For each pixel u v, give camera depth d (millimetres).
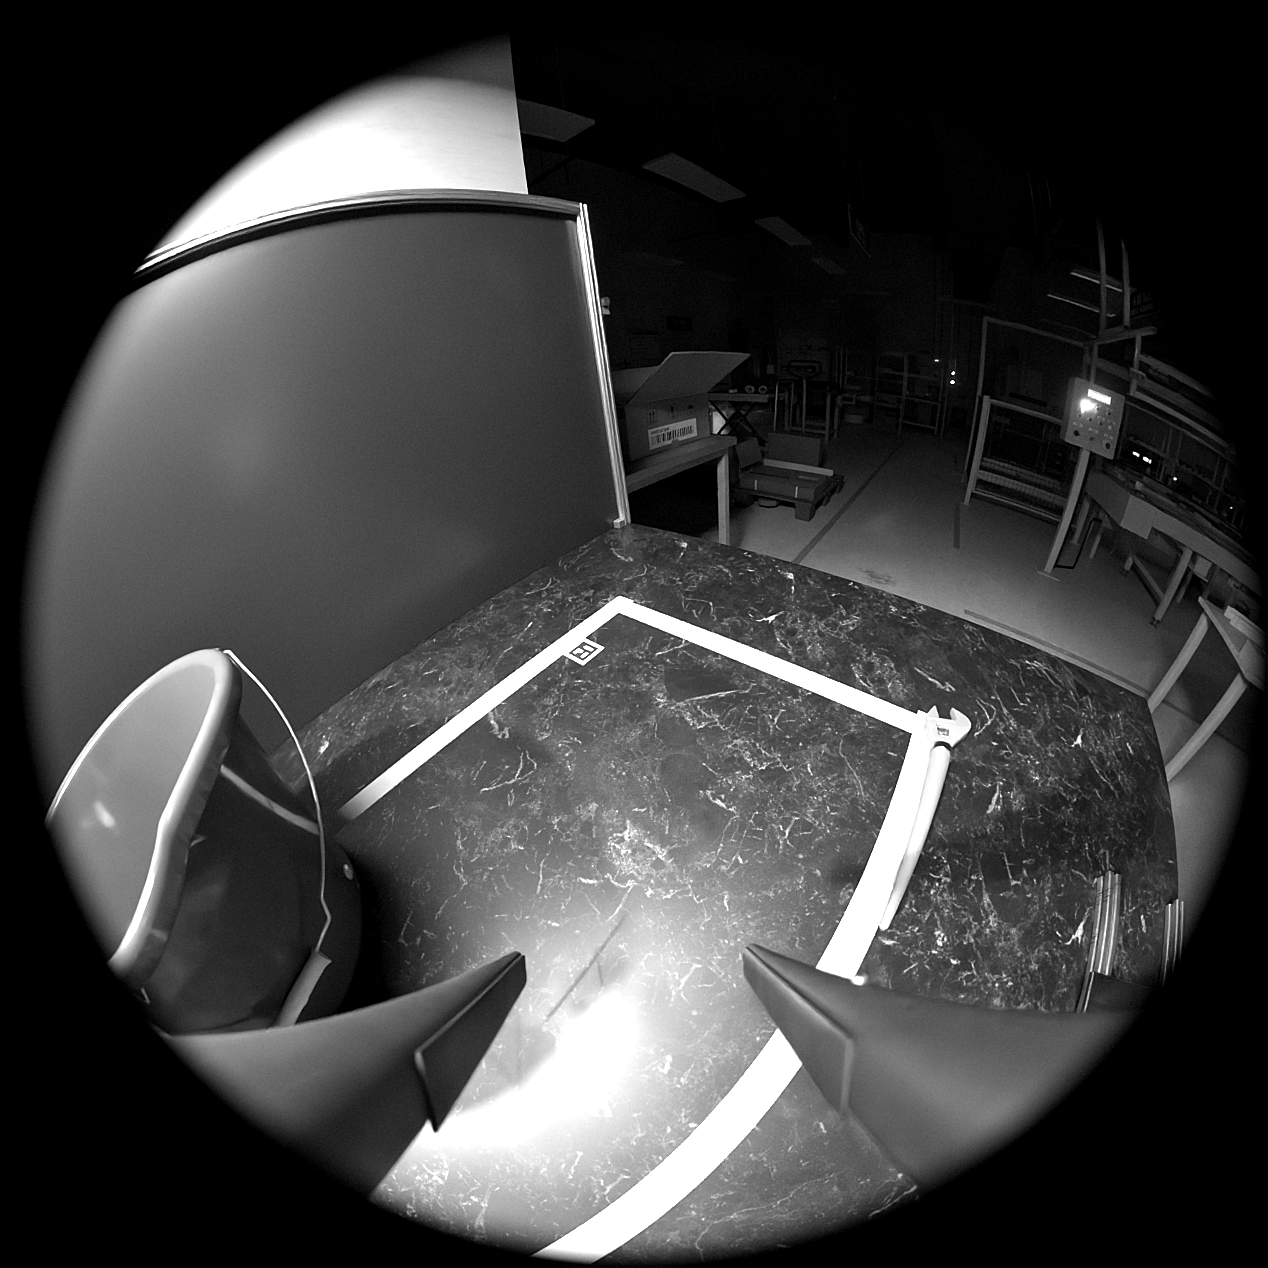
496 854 312
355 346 341
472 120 257
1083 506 2002
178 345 154
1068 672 364
